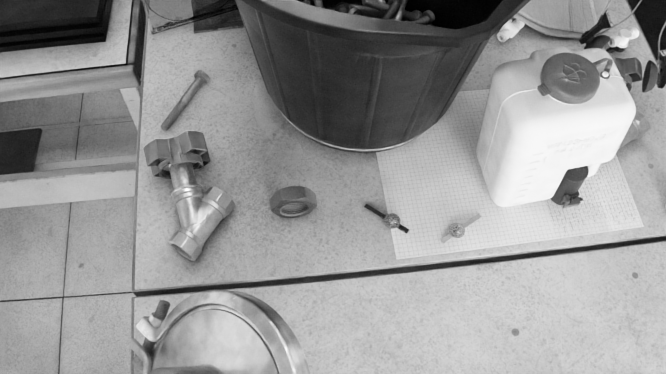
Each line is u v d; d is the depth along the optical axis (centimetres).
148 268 62.3
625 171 69.3
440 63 52.0
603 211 66.7
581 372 58.0
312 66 52.6
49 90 75.8
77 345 131.3
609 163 69.7
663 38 170.5
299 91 58.6
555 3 80.7
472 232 65.1
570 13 80.0
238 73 74.6
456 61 53.4
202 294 51.3
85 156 154.9
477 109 72.9
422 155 69.6
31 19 71.6
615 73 53.6
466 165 69.1
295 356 44.9
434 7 73.6
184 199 62.0
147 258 62.8
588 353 58.9
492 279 62.6
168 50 76.2
